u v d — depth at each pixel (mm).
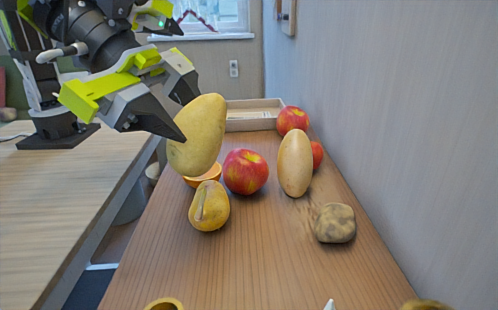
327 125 602
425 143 278
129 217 1597
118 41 285
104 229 478
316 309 290
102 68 290
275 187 490
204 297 306
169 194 480
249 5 2140
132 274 335
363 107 418
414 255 305
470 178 224
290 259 349
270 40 1665
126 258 358
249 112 836
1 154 653
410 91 299
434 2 256
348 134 483
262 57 2330
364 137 419
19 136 749
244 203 452
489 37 201
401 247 330
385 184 362
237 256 355
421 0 274
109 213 498
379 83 366
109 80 267
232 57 2319
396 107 328
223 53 2301
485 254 213
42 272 349
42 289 328
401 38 311
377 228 390
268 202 453
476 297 223
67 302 904
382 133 364
